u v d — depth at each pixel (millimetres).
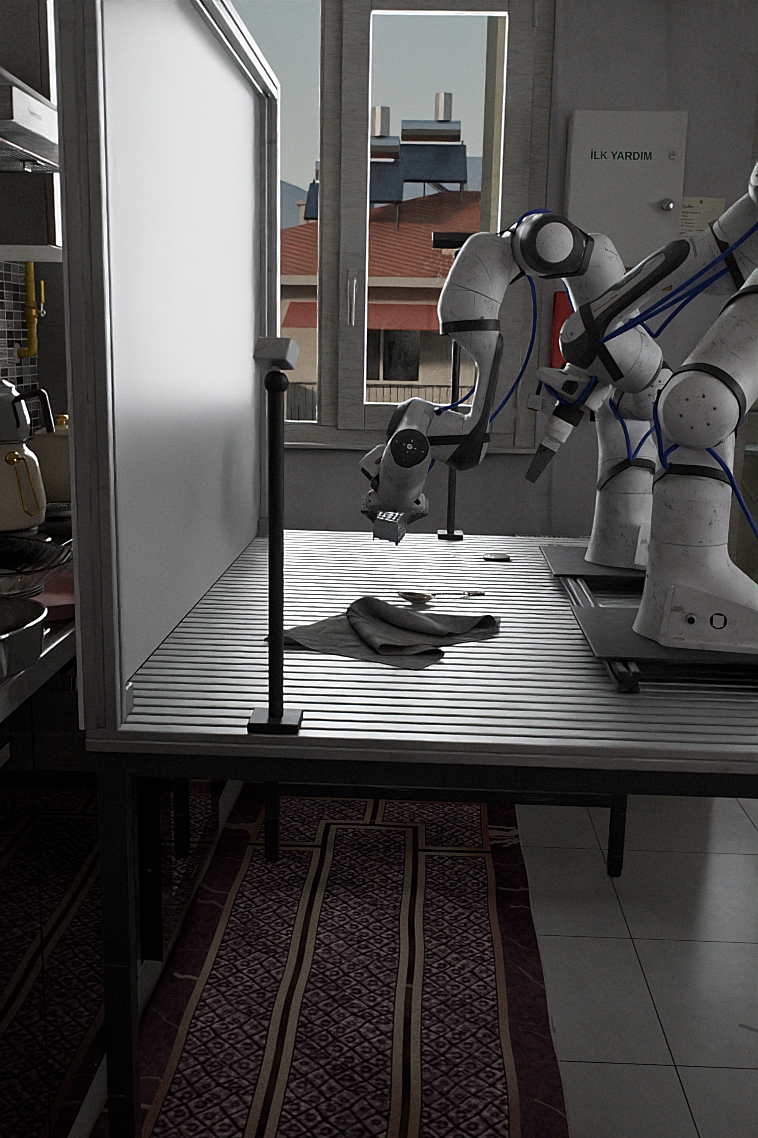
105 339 1228
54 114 1924
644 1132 1902
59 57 1171
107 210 1224
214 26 1899
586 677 1570
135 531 1528
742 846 2994
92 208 1201
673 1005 2268
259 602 1969
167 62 1631
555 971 2382
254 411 2530
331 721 1378
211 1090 1976
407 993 2280
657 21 3028
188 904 2617
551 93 3105
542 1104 1958
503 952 2441
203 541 1995
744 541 5112
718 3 3013
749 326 1525
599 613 1788
